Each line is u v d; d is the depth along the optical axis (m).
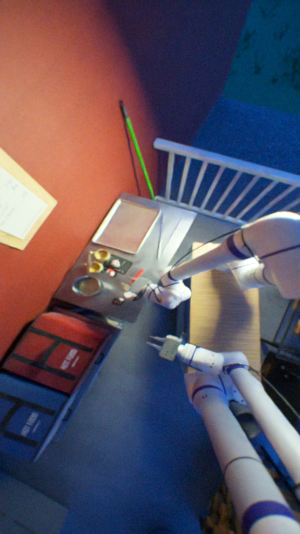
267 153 2.328
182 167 2.294
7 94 0.450
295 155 2.322
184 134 1.884
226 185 2.247
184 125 1.746
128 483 1.686
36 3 0.419
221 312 1.150
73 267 1.158
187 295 0.900
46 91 0.529
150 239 1.191
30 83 0.480
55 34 0.477
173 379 1.845
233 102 2.474
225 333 1.127
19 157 0.550
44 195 0.694
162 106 1.179
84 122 0.699
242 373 0.711
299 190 2.232
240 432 0.562
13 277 0.765
